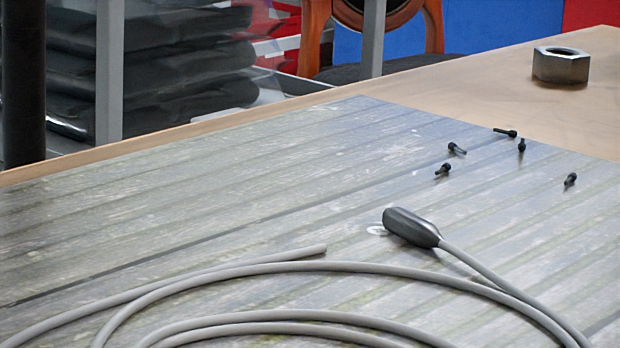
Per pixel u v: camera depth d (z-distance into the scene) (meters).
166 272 0.427
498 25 3.519
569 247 0.469
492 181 0.540
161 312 0.396
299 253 0.443
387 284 0.427
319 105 0.643
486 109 0.659
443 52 2.594
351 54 3.892
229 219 0.479
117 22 1.489
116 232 0.460
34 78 0.763
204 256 0.443
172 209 0.487
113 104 1.518
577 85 0.723
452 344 0.377
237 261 0.440
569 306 0.416
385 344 0.376
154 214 0.480
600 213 0.507
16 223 0.463
